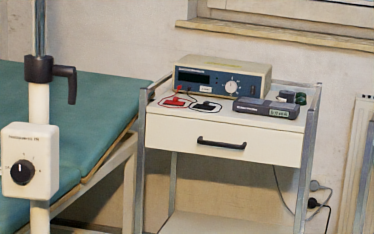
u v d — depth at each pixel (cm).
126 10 234.4
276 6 237.2
